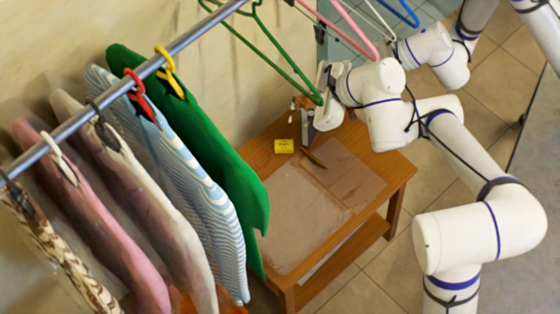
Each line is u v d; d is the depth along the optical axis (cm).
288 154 257.9
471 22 245.9
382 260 296.9
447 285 155.0
